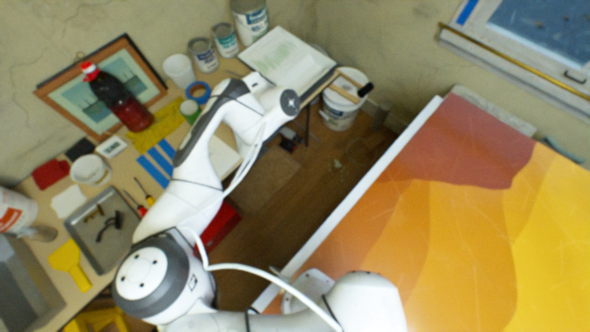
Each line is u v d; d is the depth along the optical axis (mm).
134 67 1052
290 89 625
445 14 1157
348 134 1947
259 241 1629
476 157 847
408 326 653
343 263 718
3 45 771
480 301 673
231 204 1734
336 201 1729
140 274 343
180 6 1093
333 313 345
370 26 1474
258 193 1755
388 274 704
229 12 1295
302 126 1984
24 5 752
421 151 860
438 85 1431
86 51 939
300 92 1193
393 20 1351
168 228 431
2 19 737
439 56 1312
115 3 914
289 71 1206
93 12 883
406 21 1306
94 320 1286
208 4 1183
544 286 685
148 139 1101
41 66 869
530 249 724
